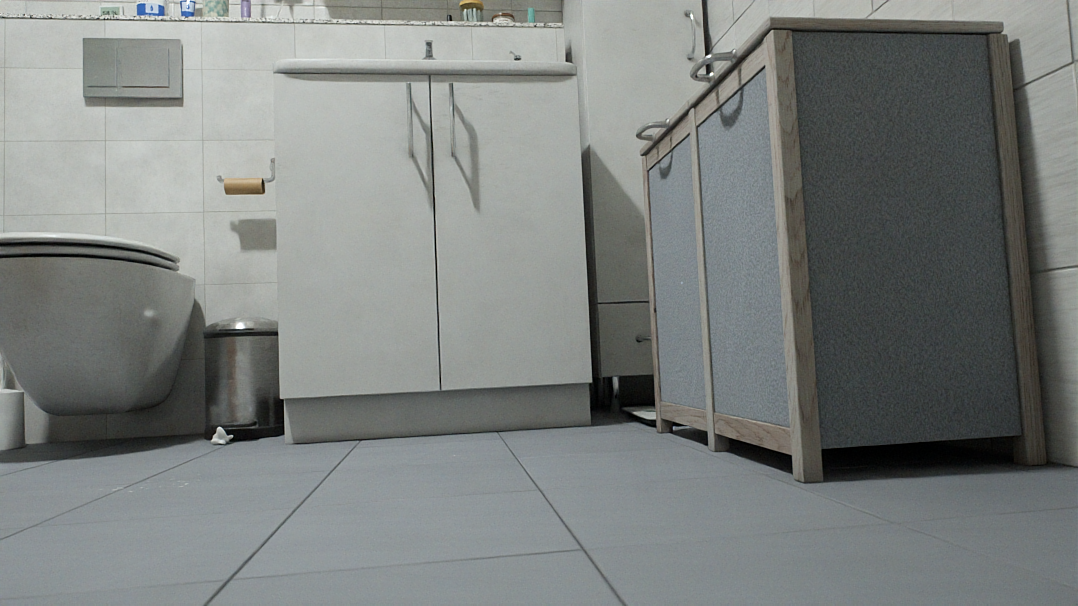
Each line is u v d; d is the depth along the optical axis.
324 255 1.646
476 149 1.712
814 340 0.951
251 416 1.802
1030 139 1.005
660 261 1.509
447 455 1.345
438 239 1.684
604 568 0.611
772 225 1.001
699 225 1.261
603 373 2.013
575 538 0.720
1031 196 1.007
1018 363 0.985
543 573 0.604
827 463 1.071
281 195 1.643
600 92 2.072
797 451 0.940
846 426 0.948
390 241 1.669
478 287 1.689
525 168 1.725
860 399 0.954
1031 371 0.984
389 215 1.673
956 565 0.576
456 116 1.711
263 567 0.661
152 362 1.749
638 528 0.741
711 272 1.230
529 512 0.836
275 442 1.701
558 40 2.233
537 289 1.707
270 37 2.114
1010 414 0.982
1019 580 0.535
